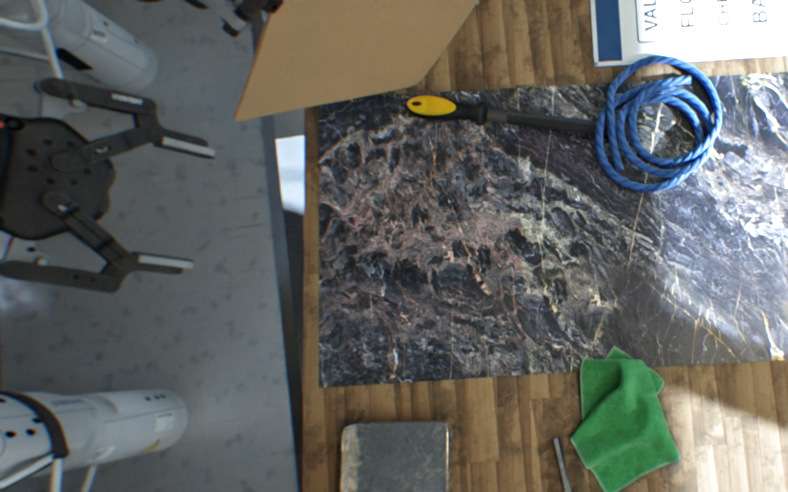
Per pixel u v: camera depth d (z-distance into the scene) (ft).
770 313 3.135
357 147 3.249
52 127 1.542
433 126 3.263
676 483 3.031
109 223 3.577
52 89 1.536
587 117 3.270
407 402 3.082
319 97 2.714
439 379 3.094
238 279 3.534
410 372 3.098
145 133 1.658
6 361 3.478
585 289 3.151
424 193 3.217
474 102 3.280
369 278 3.159
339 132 3.259
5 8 3.015
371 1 2.414
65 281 1.575
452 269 3.165
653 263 3.169
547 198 3.213
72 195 1.573
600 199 3.212
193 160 3.625
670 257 3.173
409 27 2.694
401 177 3.228
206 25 3.732
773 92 3.286
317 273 3.166
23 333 3.497
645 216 3.200
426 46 2.895
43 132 1.533
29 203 1.526
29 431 2.537
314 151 3.248
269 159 3.695
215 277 3.536
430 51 2.955
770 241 3.183
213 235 3.567
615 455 3.024
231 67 3.698
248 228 3.572
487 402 3.081
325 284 3.156
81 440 2.736
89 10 3.284
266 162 3.636
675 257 3.173
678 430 3.064
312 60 2.482
